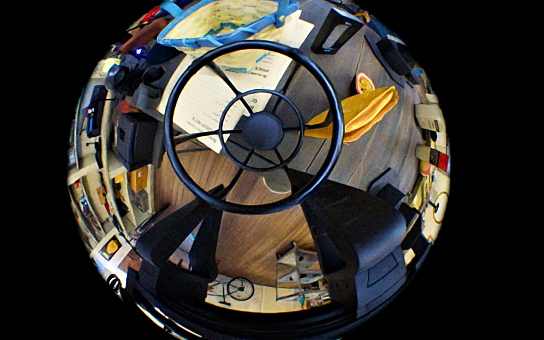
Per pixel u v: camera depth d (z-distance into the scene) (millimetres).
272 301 1638
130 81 119
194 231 1537
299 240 1402
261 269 1737
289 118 189
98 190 452
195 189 50
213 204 51
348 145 190
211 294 1276
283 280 1084
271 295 1830
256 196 1236
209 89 181
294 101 179
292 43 139
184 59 158
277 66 160
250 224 1362
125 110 312
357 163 198
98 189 458
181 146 1145
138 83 150
